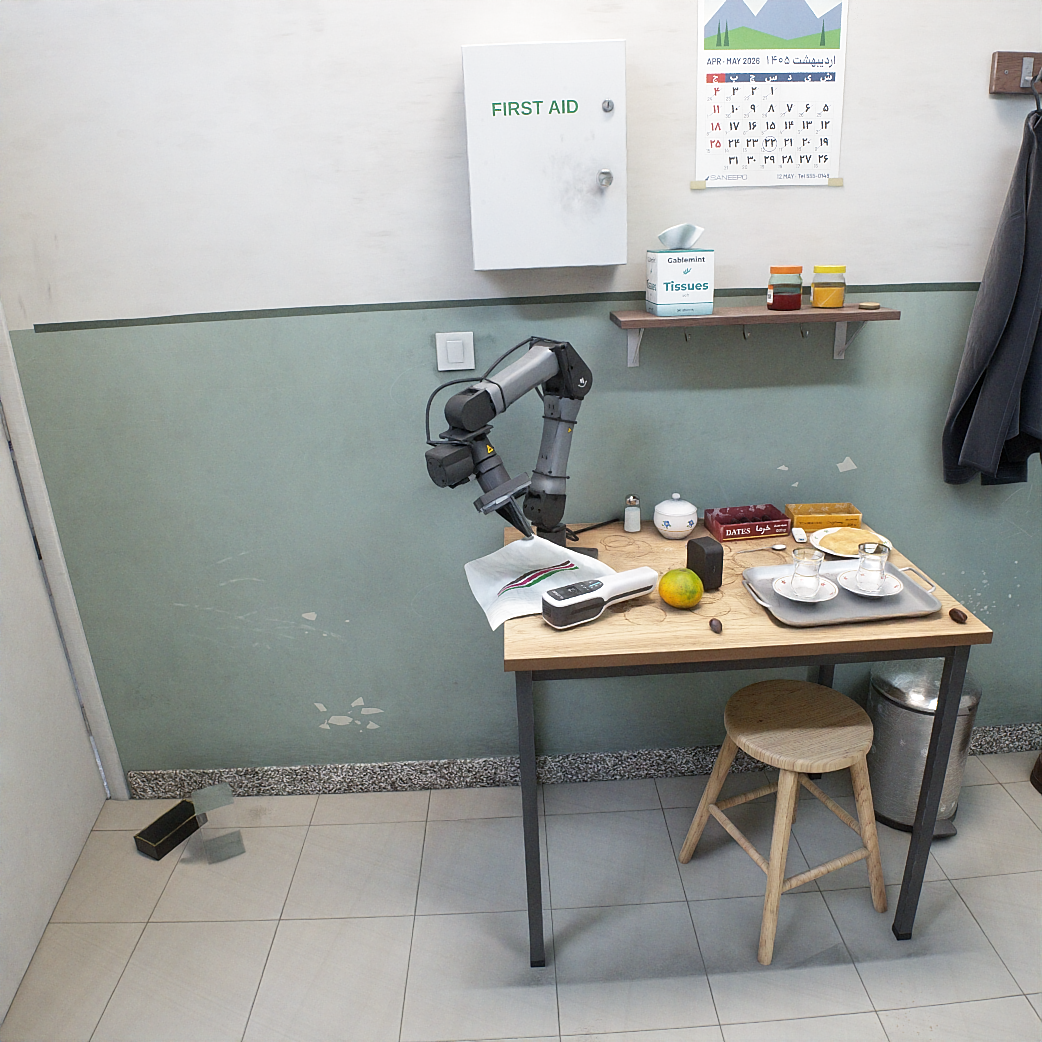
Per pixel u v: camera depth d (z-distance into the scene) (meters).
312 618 1.907
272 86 1.503
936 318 1.695
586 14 1.475
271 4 1.452
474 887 1.758
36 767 1.709
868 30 1.494
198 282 1.629
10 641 1.659
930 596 1.365
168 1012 1.470
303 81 1.502
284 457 1.766
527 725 1.348
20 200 1.558
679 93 1.529
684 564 1.590
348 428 1.747
